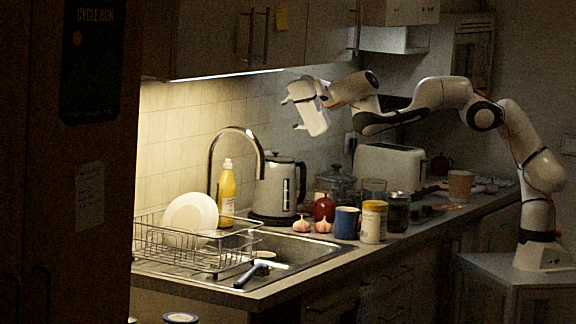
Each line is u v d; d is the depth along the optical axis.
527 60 5.496
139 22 2.790
